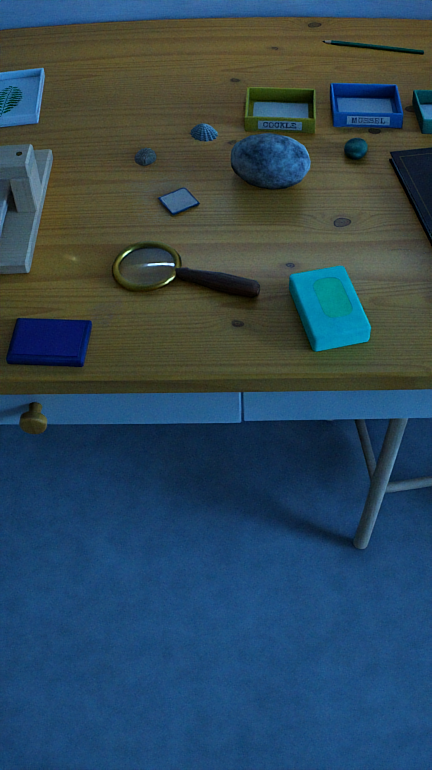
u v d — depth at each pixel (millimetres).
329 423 1942
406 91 1392
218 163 1292
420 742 1512
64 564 1763
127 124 1359
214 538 1787
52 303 1140
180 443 1926
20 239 1185
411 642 1633
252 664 1623
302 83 1410
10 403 1164
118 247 1195
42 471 1896
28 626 1683
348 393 1146
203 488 1858
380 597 1693
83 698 1592
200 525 1806
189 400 1153
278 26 1521
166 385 1073
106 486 1869
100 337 1103
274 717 1558
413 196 1214
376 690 1579
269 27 1519
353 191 1247
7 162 1156
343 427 1934
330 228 1203
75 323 1101
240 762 1509
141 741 1539
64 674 1622
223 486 1859
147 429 1951
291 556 1756
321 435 1925
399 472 1861
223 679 1608
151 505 1838
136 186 1269
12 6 1549
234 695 1588
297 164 1203
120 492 1859
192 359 1077
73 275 1168
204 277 1134
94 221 1228
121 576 1743
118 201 1251
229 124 1348
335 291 1100
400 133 1325
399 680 1588
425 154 1269
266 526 1799
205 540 1785
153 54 1478
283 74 1427
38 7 1552
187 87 1413
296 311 1116
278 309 1119
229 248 1186
